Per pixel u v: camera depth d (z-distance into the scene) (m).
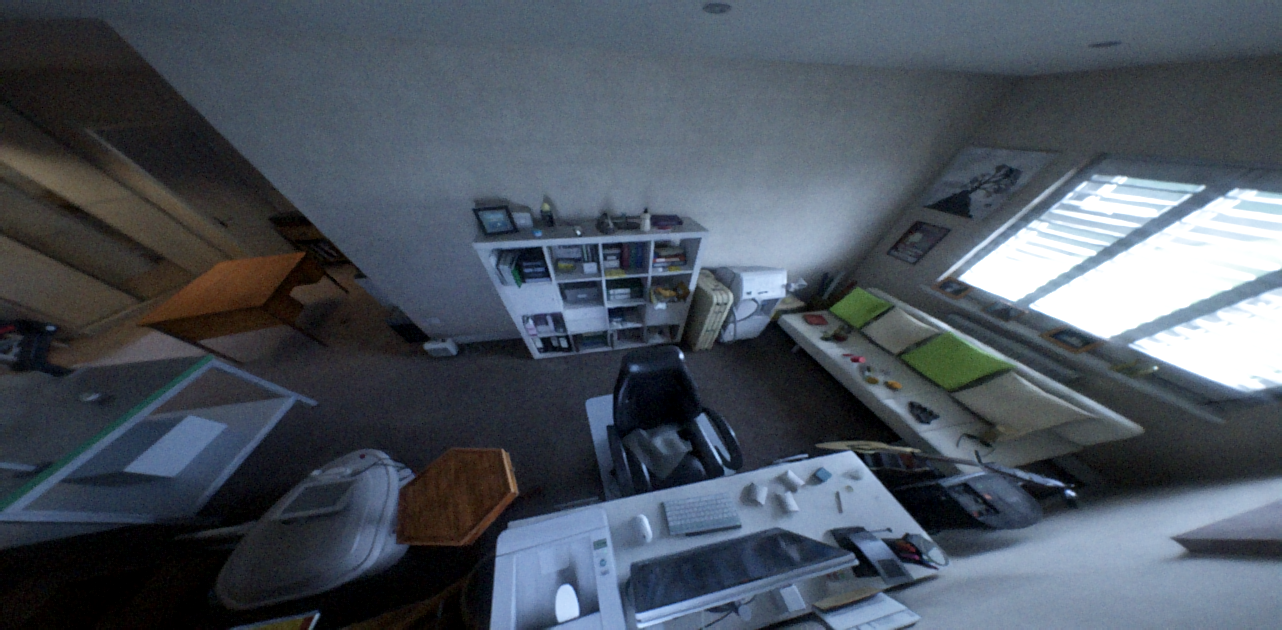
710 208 2.093
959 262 2.216
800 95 1.605
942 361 1.977
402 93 1.299
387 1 0.800
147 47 1.070
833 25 0.921
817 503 1.116
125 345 2.693
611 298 2.272
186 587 1.293
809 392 2.363
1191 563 0.699
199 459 1.630
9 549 1.437
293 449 1.889
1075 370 1.761
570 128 1.529
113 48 1.494
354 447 1.907
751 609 0.870
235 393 2.256
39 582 1.339
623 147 1.652
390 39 1.164
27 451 1.137
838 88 1.612
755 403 2.261
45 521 1.067
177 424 1.601
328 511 1.161
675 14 0.853
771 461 1.876
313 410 2.139
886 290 2.774
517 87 1.355
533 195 1.779
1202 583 0.613
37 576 1.356
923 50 1.205
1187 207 1.402
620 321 2.533
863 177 2.121
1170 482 1.490
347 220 1.696
